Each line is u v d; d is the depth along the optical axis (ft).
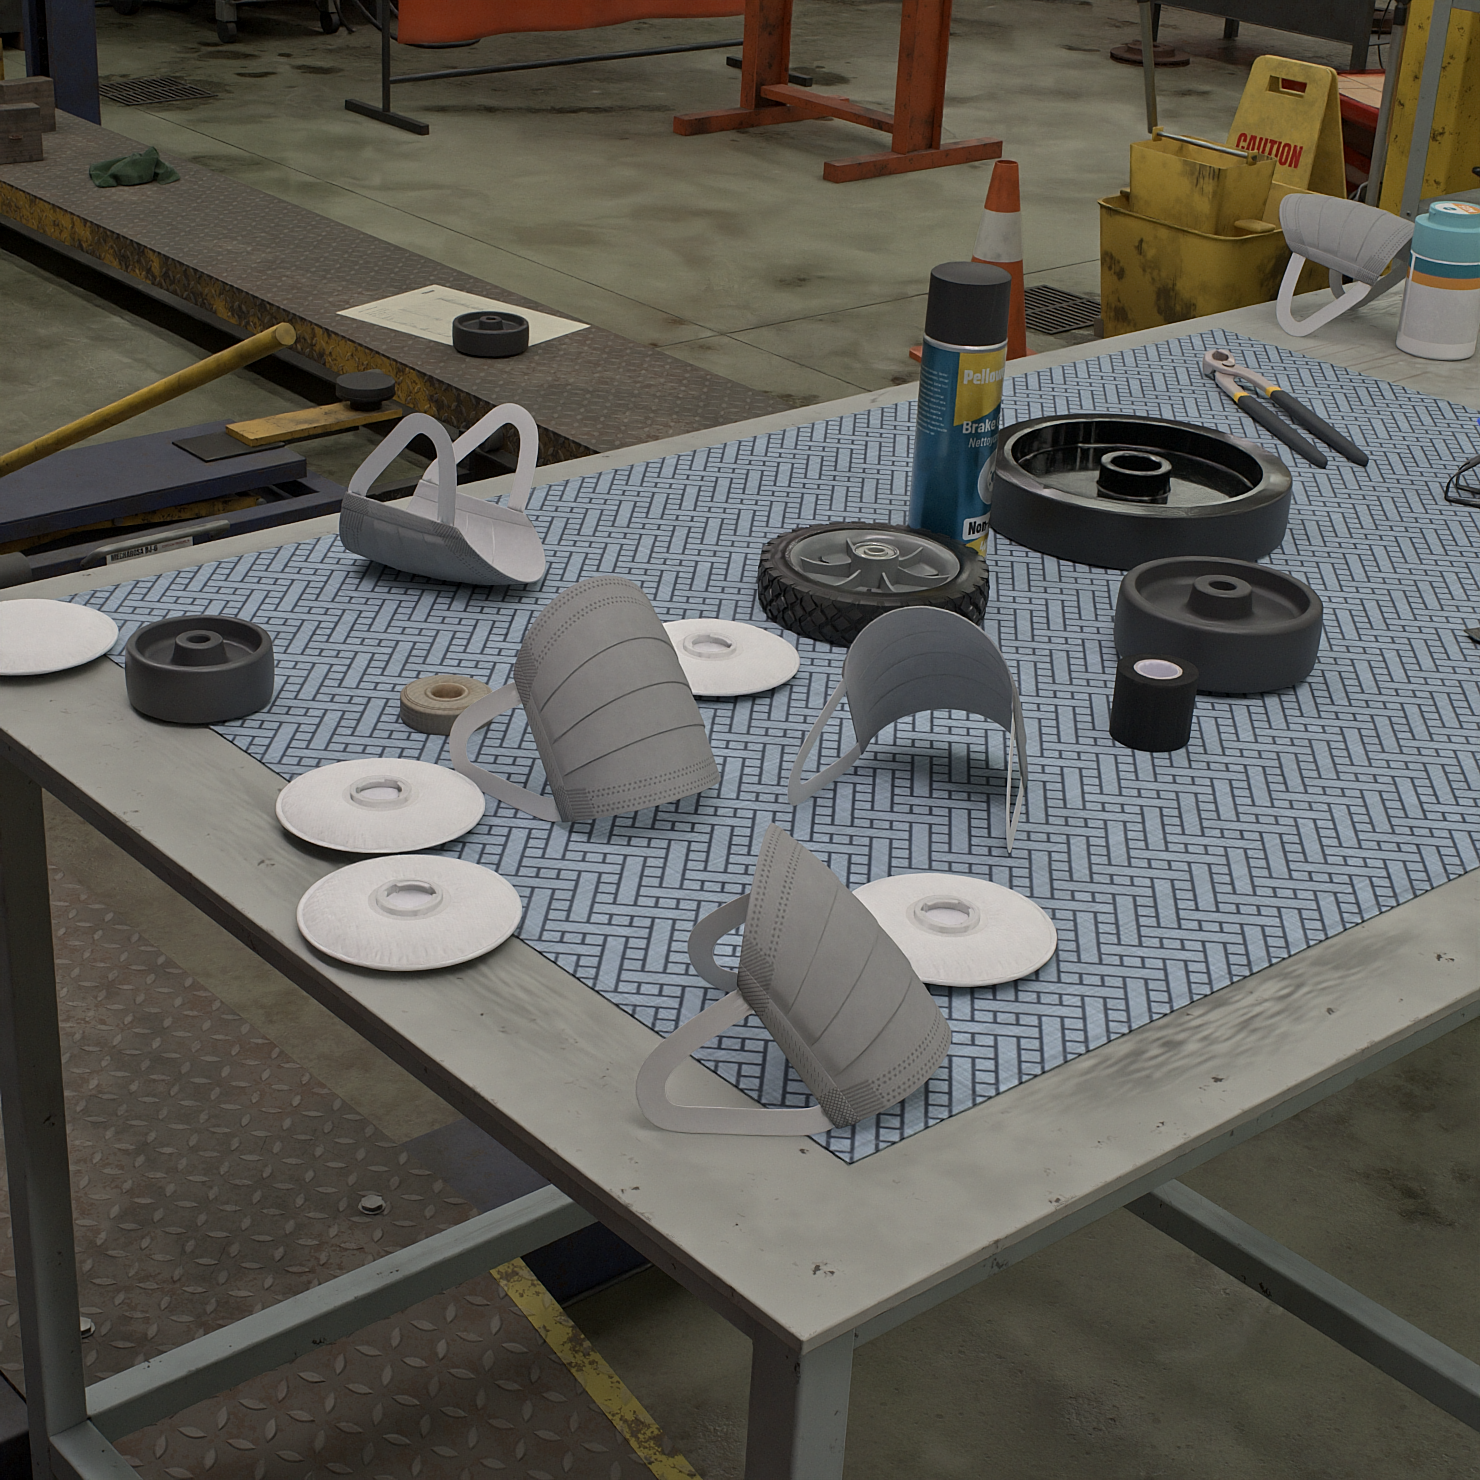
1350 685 6.190
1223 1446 8.237
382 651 6.087
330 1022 10.251
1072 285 20.802
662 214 22.227
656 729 5.262
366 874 4.976
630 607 5.348
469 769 5.457
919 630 5.442
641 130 25.177
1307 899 5.203
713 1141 4.338
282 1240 8.024
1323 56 30.650
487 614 6.320
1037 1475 8.071
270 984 10.488
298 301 17.287
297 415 15.419
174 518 14.615
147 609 6.244
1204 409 8.091
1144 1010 4.780
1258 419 7.968
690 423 15.388
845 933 4.328
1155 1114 4.478
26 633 5.927
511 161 23.727
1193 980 4.888
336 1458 7.339
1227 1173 9.613
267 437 15.070
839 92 27.316
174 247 18.350
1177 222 17.695
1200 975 4.907
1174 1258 9.123
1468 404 8.297
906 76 23.764
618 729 5.239
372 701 5.833
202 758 5.544
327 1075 9.907
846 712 5.906
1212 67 29.661
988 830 5.408
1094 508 6.749
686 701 5.351
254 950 5.128
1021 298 18.372
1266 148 19.349
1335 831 5.484
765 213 22.439
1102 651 6.302
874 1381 8.440
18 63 26.610
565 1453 7.529
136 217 19.043
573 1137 4.328
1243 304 17.673
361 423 15.476
